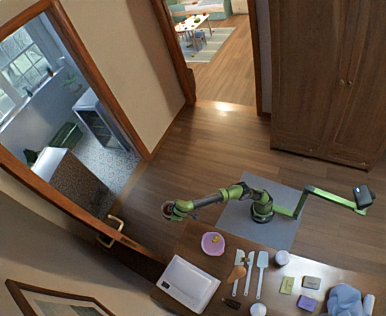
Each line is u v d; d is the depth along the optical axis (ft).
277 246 4.010
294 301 2.817
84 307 1.568
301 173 6.787
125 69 6.599
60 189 6.231
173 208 3.120
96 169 9.590
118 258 6.725
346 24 3.185
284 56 4.576
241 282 3.276
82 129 11.983
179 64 8.653
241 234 4.392
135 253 6.702
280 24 4.001
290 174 6.893
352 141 5.344
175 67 8.792
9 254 1.560
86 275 2.732
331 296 2.531
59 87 12.194
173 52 8.173
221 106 9.816
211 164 8.048
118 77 6.441
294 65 4.621
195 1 17.459
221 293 3.250
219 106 9.852
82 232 6.452
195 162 8.304
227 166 7.804
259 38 6.108
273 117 6.327
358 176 6.016
